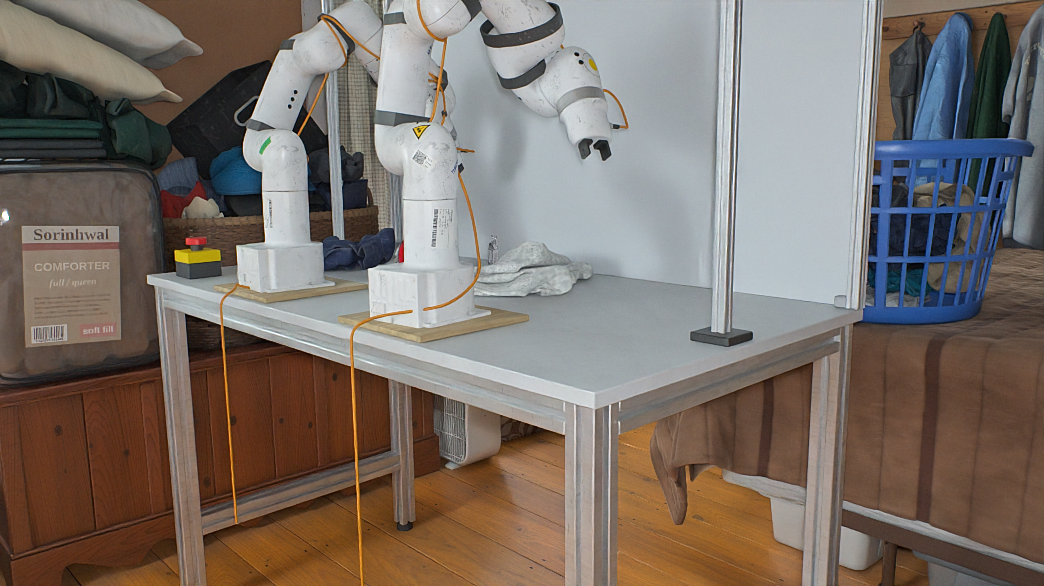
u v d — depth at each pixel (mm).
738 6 1033
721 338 1074
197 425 2147
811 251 1367
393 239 1911
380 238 1905
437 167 1172
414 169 1171
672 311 1308
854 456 1772
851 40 1277
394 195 2146
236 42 2605
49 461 1920
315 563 2091
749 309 1318
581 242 1728
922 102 3432
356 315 1251
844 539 2026
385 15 1251
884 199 1695
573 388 897
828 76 1310
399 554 2133
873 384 1718
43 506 1923
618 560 2090
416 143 1167
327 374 2388
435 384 1090
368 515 2362
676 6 1492
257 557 2124
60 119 2077
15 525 1883
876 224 1733
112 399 1998
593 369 969
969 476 1609
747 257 1454
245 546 2184
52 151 1859
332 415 2415
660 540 2195
